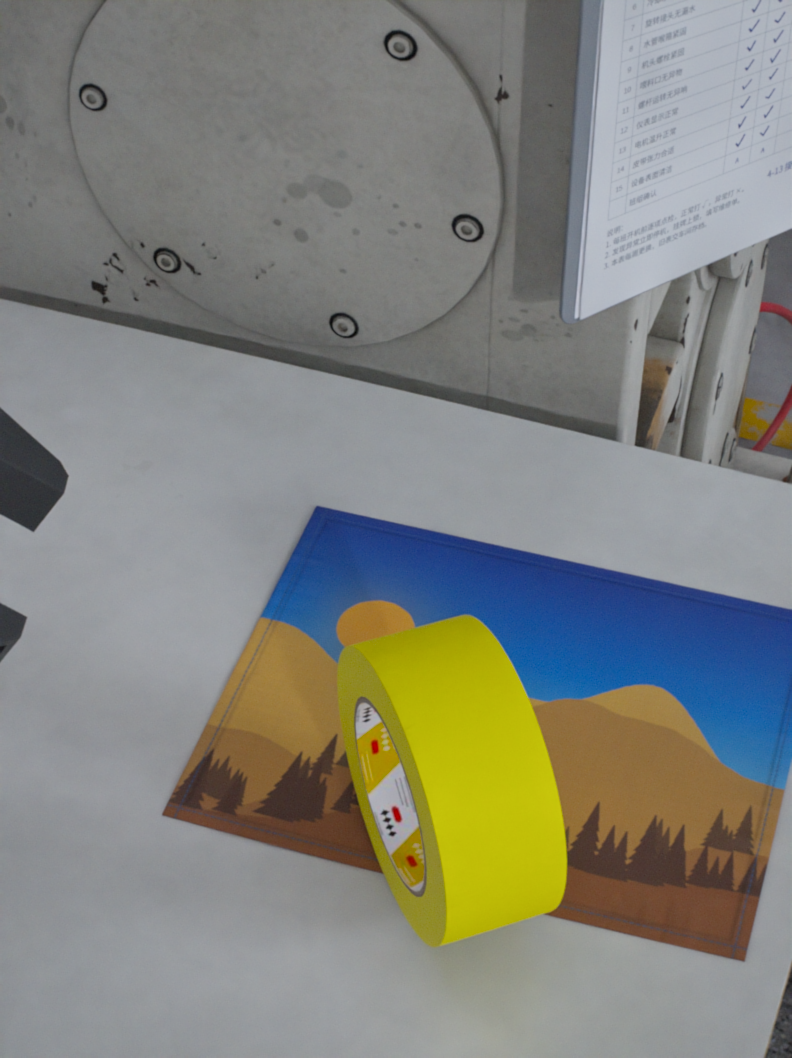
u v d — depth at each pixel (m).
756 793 0.809
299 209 1.004
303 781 0.814
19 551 0.916
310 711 0.842
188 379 1.011
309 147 0.973
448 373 1.054
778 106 0.930
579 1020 0.728
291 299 1.049
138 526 0.929
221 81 0.963
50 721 0.838
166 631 0.878
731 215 0.962
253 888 0.774
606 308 0.949
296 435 0.978
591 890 0.772
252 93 0.962
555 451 0.970
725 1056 0.715
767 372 2.148
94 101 1.001
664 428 1.194
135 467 0.960
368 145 0.959
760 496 0.946
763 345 2.184
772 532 0.927
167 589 0.898
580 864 0.782
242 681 0.855
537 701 0.847
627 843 0.790
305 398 0.999
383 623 0.881
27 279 1.119
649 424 1.139
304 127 0.965
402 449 0.970
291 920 0.763
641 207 0.915
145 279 1.086
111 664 0.863
